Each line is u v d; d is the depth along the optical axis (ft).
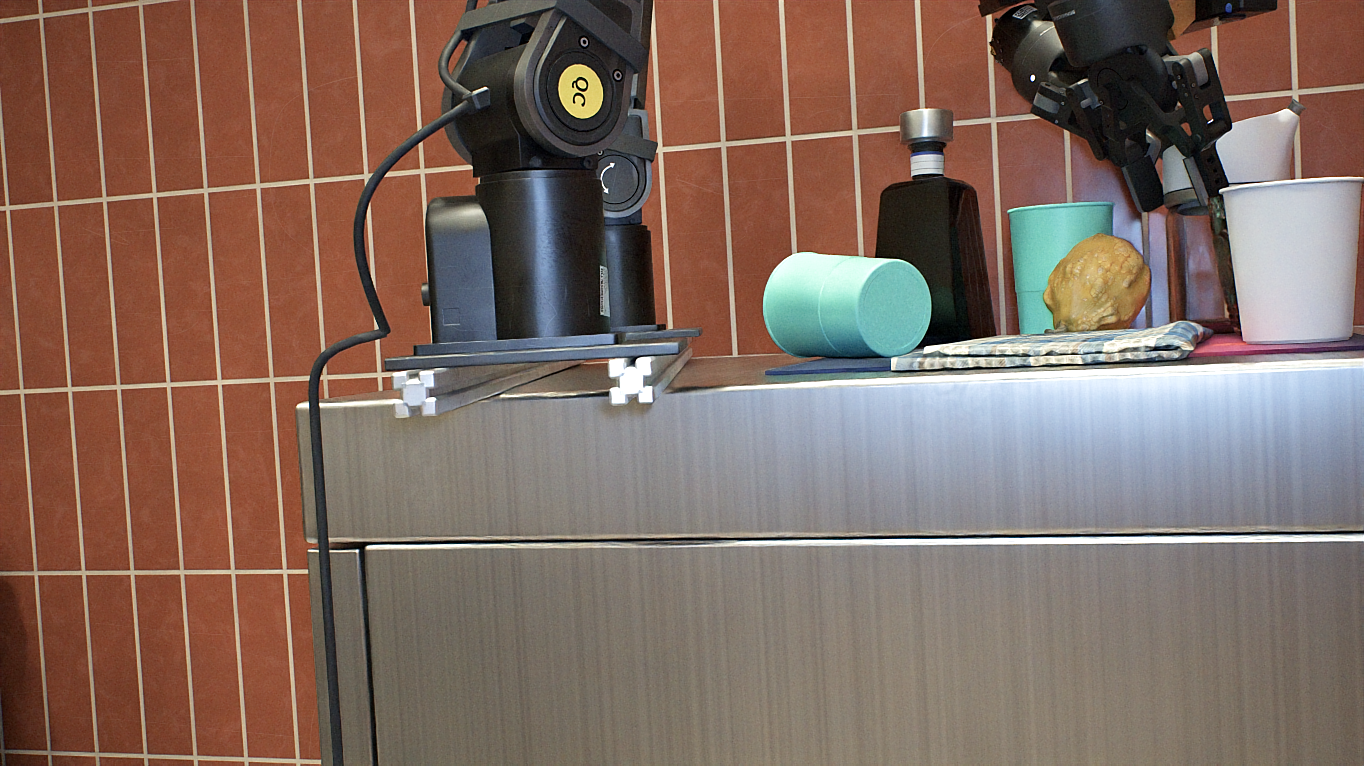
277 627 5.501
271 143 5.389
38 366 5.731
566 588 2.807
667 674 2.760
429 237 2.461
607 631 2.788
